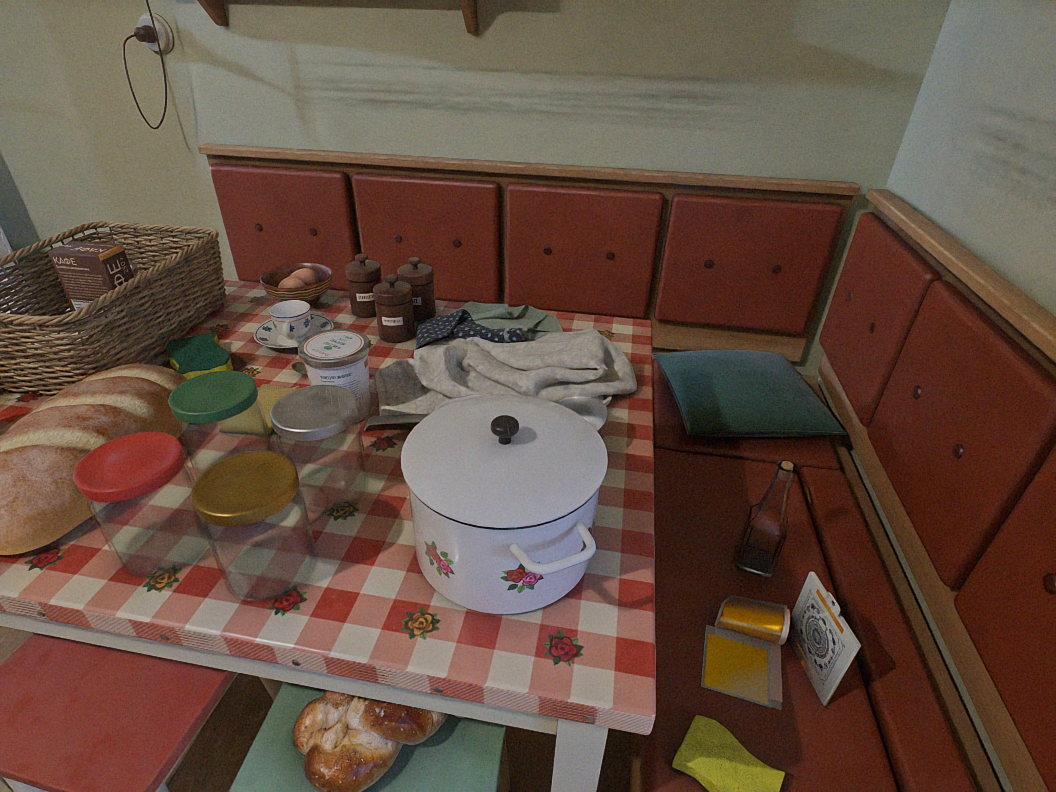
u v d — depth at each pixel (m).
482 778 0.683
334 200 1.447
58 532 0.572
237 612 0.519
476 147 1.384
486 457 0.505
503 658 0.488
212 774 1.086
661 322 1.500
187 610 0.520
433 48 1.287
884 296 1.069
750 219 1.297
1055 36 0.802
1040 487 0.643
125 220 1.663
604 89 1.271
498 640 0.501
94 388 0.654
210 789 1.065
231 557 0.570
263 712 1.182
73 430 0.597
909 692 0.772
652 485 0.670
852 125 1.225
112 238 1.021
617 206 1.333
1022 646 0.642
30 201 1.686
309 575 0.554
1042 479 0.642
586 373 0.776
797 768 0.690
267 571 0.557
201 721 0.747
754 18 1.157
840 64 1.172
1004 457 0.705
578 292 1.462
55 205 1.678
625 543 0.595
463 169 1.358
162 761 0.692
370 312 1.003
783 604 0.881
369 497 0.643
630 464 0.698
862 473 1.227
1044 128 0.802
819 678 0.760
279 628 0.507
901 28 1.125
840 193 1.244
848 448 1.310
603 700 0.460
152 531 0.596
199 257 0.939
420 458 0.510
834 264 1.382
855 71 1.174
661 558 0.950
